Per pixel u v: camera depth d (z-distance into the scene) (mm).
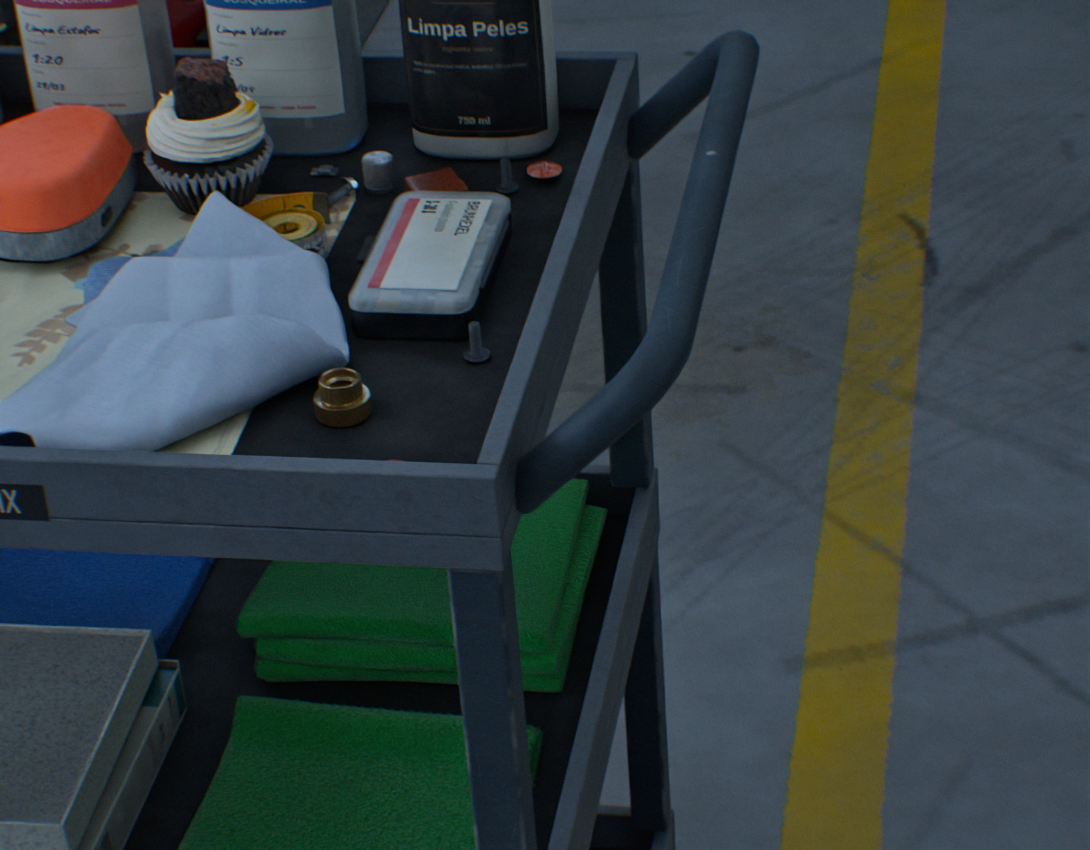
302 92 1523
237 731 1548
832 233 3206
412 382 1307
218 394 1264
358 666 1591
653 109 1530
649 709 1827
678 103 1522
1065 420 2788
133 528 1212
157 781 1538
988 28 3737
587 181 1420
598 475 1743
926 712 2362
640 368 1171
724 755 2327
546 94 1511
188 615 1686
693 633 2492
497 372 1310
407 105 1610
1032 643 2443
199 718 1589
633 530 1679
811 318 3021
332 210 1484
